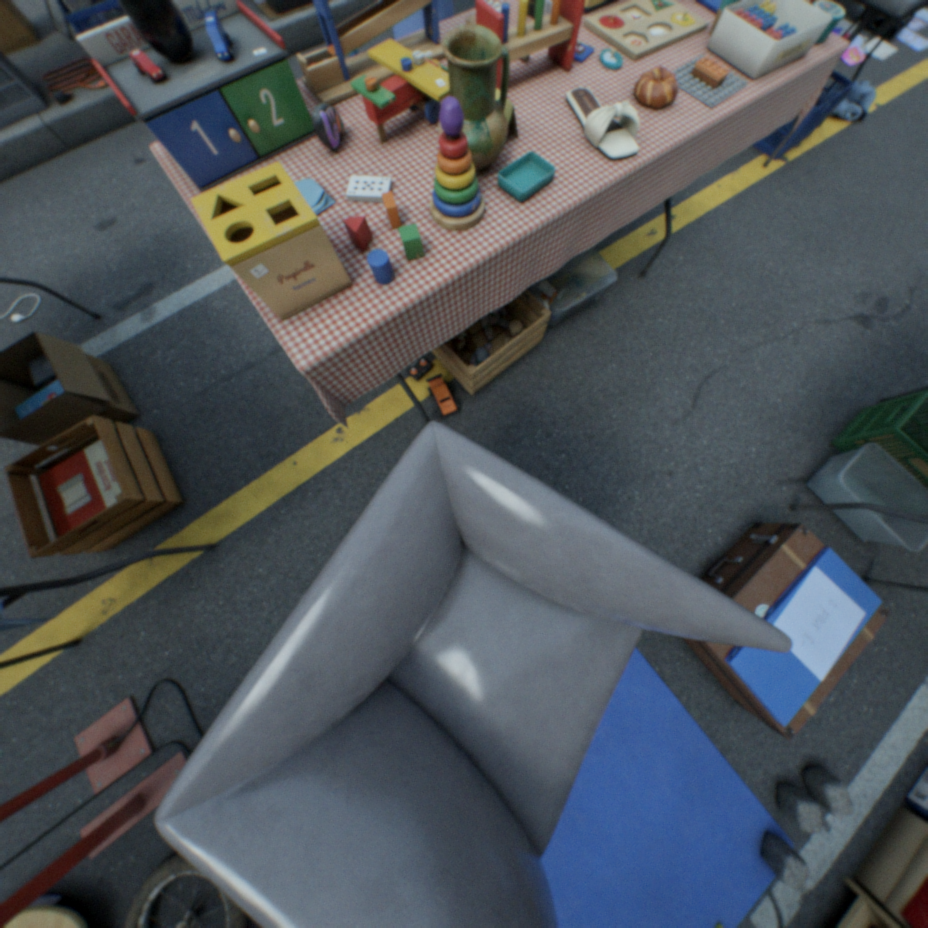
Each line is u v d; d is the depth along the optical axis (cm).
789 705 81.5
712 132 66.7
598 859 86.9
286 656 37.7
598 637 60.5
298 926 31.0
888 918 76.3
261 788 36.7
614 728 95.8
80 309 127.0
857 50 197.1
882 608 90.3
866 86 167.2
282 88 52.3
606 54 68.2
